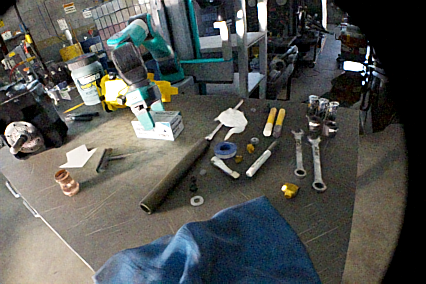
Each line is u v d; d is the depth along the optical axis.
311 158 0.418
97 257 0.356
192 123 0.645
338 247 0.273
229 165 0.460
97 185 0.513
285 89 2.503
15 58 1.378
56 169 0.623
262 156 0.437
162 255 0.307
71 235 0.407
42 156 0.720
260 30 1.124
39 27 4.450
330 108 0.464
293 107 0.587
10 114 0.622
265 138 0.504
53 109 0.729
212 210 0.378
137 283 0.295
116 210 0.433
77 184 0.515
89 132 0.776
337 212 0.314
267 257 0.289
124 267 0.322
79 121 0.897
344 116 0.501
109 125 0.781
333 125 0.448
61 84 1.232
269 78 1.472
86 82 0.954
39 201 0.519
